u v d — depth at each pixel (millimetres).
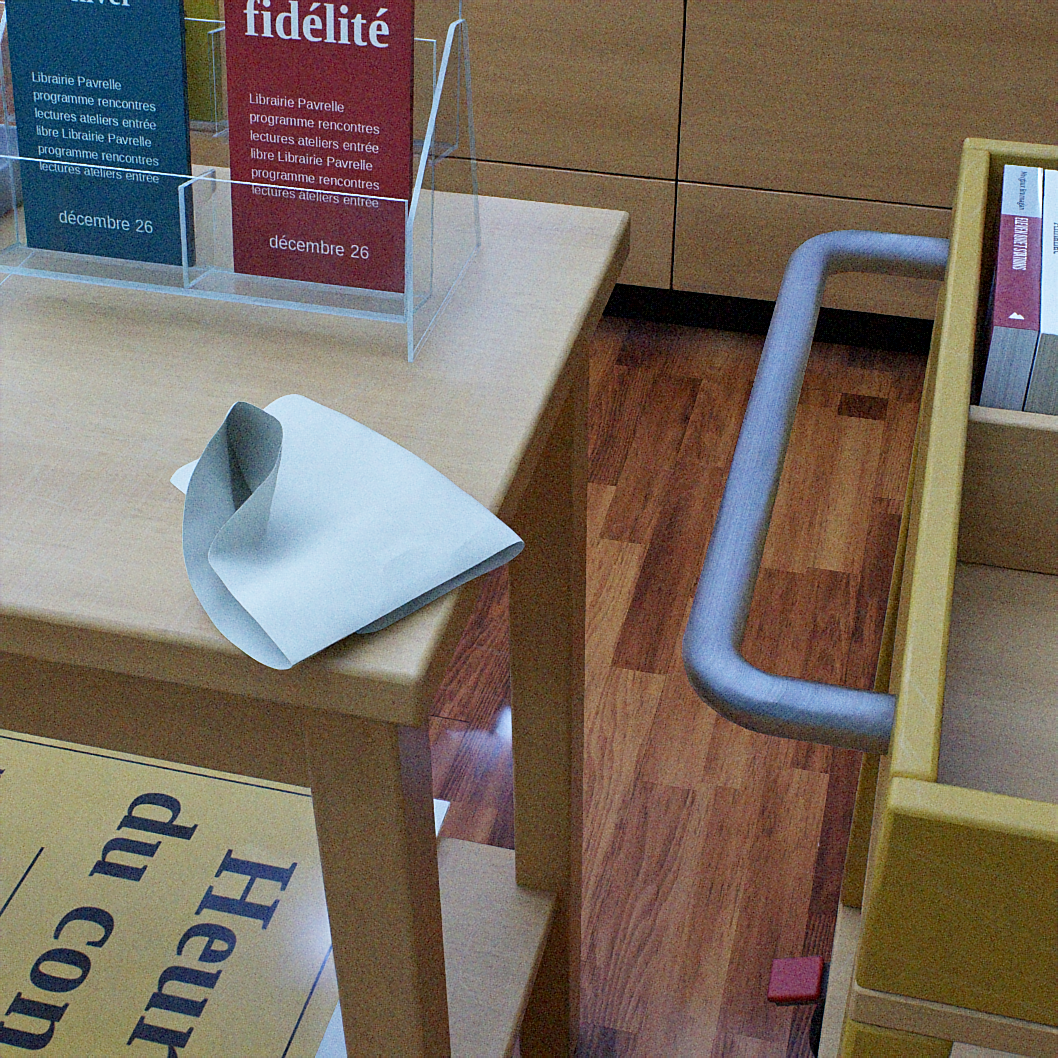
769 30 2046
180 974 1202
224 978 1199
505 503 755
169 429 793
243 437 730
